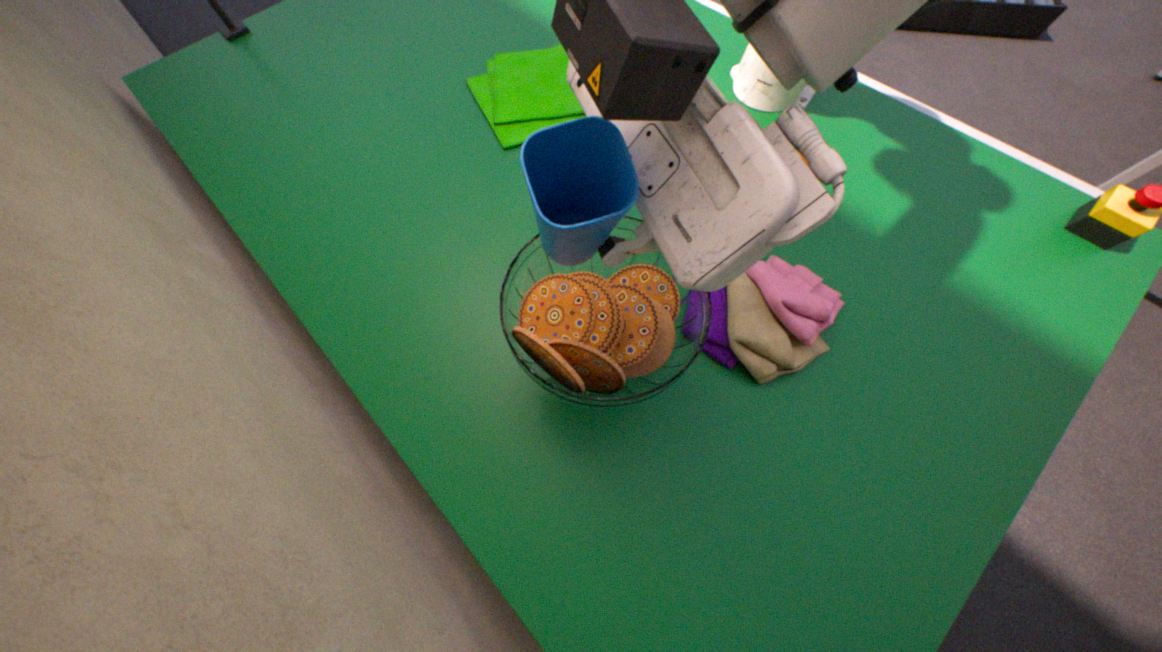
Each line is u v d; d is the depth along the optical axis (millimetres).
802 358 541
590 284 402
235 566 266
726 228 189
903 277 605
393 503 551
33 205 362
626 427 530
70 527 202
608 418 536
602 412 539
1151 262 600
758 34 164
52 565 185
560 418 538
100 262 384
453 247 659
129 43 1615
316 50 891
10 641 156
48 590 177
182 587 227
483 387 560
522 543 479
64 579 185
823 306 537
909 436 512
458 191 708
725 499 490
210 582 244
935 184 674
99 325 322
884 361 553
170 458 286
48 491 205
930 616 435
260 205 712
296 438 456
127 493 240
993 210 649
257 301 678
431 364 577
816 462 503
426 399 556
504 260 645
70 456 227
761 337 518
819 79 168
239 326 545
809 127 170
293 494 376
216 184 737
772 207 173
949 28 2227
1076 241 619
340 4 962
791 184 169
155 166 743
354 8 953
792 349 545
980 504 478
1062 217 638
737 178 183
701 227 199
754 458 508
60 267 333
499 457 520
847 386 541
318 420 540
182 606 220
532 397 551
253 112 814
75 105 626
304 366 643
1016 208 648
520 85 794
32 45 658
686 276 207
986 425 514
